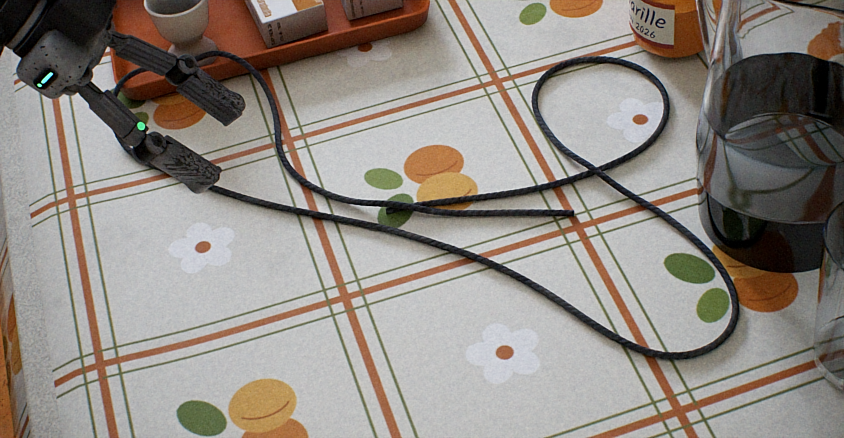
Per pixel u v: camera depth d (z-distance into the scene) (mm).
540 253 876
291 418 804
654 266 859
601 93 979
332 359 832
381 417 798
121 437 799
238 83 1028
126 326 862
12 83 1060
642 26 981
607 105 969
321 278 880
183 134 993
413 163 947
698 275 850
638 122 954
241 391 821
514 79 999
